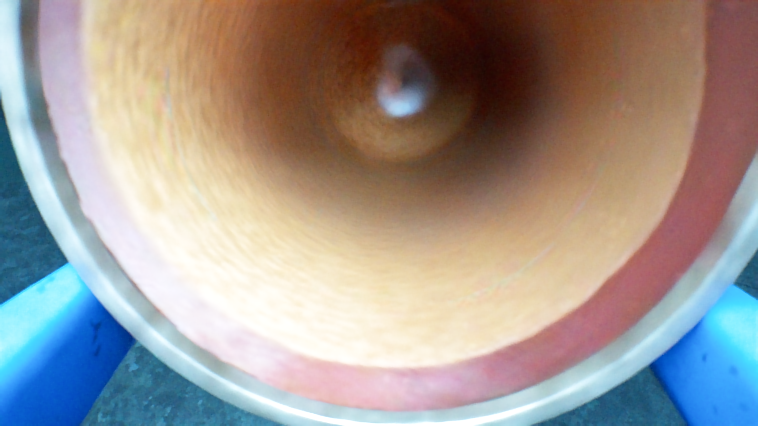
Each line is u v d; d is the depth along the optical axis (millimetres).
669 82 74
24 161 69
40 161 69
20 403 61
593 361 73
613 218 82
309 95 235
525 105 151
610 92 87
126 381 561
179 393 551
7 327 65
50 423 66
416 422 76
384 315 95
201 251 88
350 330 91
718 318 67
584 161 93
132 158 81
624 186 82
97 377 77
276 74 165
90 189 75
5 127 1460
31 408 63
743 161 65
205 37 95
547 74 118
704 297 67
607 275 78
